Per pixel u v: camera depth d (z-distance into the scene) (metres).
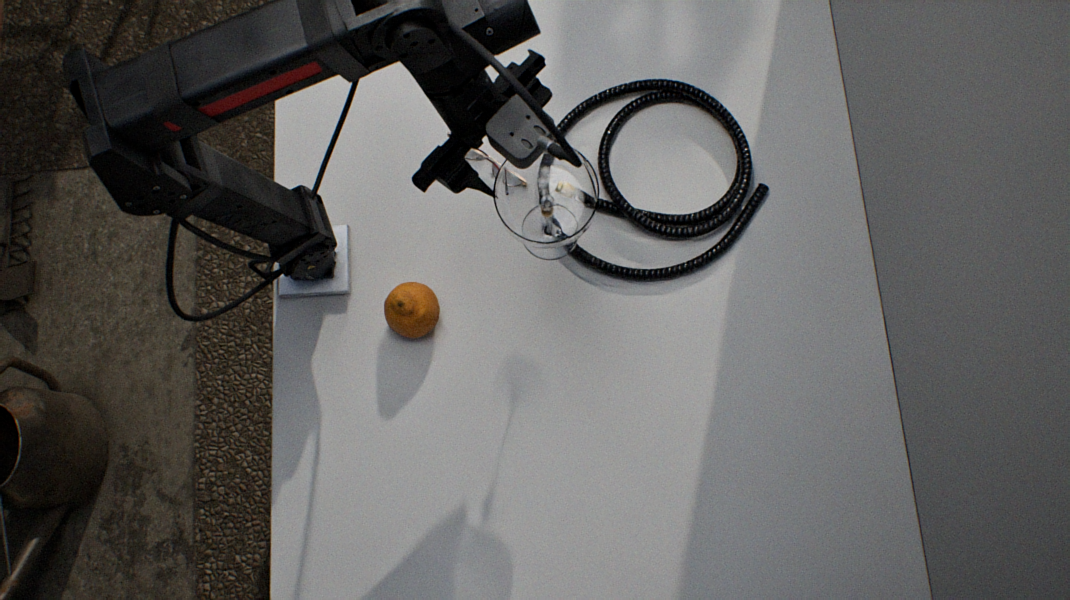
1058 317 0.657
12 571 1.443
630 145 1.027
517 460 0.936
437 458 0.937
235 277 1.782
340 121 0.844
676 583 0.903
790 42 1.059
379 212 1.009
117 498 1.672
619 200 0.978
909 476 0.928
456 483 0.931
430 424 0.947
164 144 0.575
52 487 1.514
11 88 1.895
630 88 1.026
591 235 1.000
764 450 0.936
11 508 1.475
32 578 1.637
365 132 1.035
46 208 1.824
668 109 1.039
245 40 0.538
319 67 0.558
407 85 1.050
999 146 0.722
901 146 0.902
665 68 1.052
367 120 1.039
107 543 1.651
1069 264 0.640
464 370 0.961
